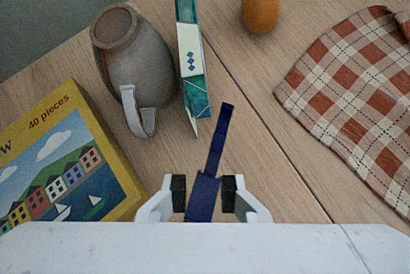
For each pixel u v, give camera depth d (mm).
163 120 315
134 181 258
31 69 364
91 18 511
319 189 271
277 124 298
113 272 97
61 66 359
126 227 115
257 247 106
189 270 98
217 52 336
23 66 507
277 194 273
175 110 317
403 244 106
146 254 104
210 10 357
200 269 98
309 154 283
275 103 305
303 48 322
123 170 256
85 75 350
